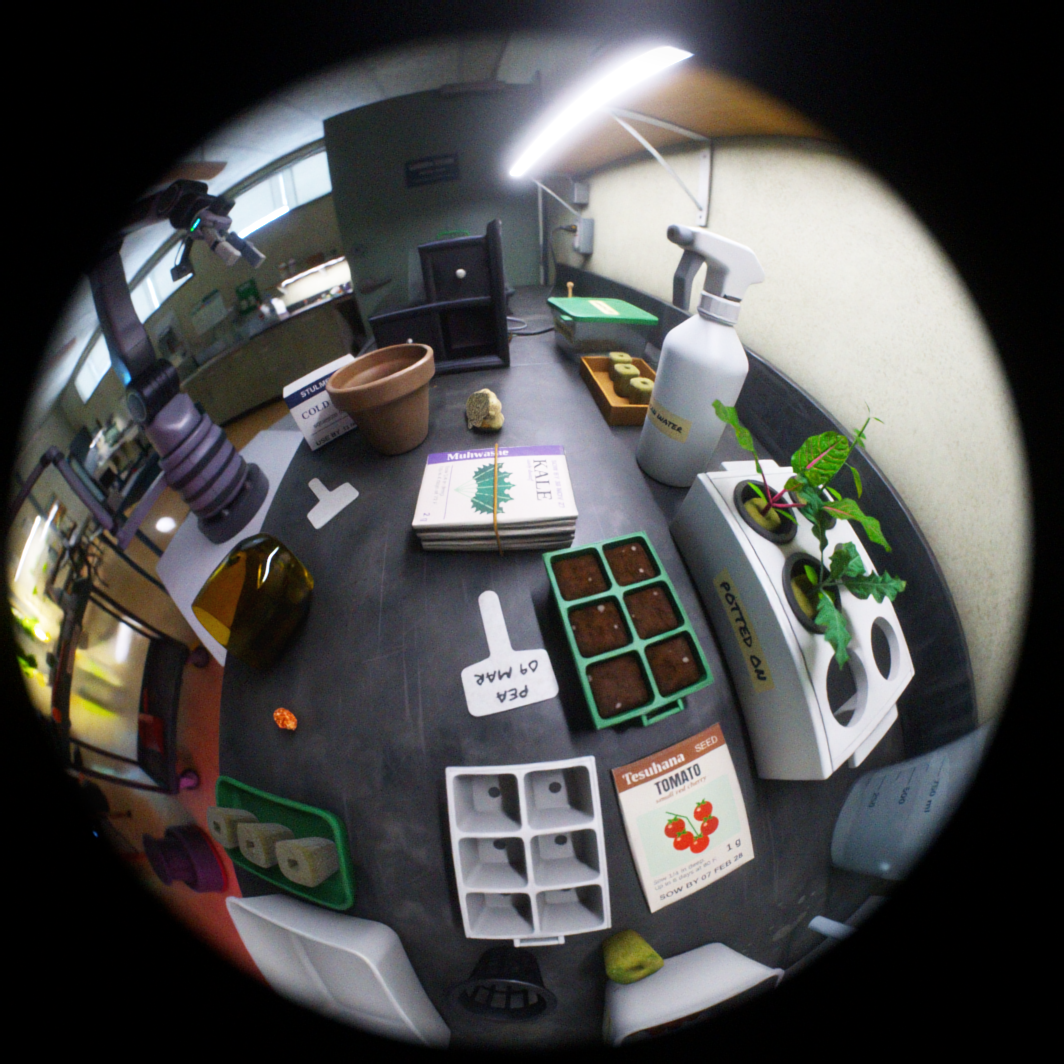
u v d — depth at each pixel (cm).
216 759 69.3
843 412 18.6
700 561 20.1
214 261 117.5
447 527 21.3
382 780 14.2
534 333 52.7
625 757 14.8
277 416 237.0
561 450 24.6
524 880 9.1
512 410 35.4
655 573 19.2
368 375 29.0
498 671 18.3
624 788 13.4
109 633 91.9
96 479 167.2
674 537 23.5
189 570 40.6
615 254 52.6
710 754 13.8
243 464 45.3
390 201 67.5
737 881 7.7
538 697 17.3
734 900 6.6
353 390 21.9
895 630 10.1
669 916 7.2
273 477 54.4
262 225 116.3
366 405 23.4
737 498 17.1
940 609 7.7
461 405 36.8
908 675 7.8
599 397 34.1
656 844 10.9
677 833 11.0
